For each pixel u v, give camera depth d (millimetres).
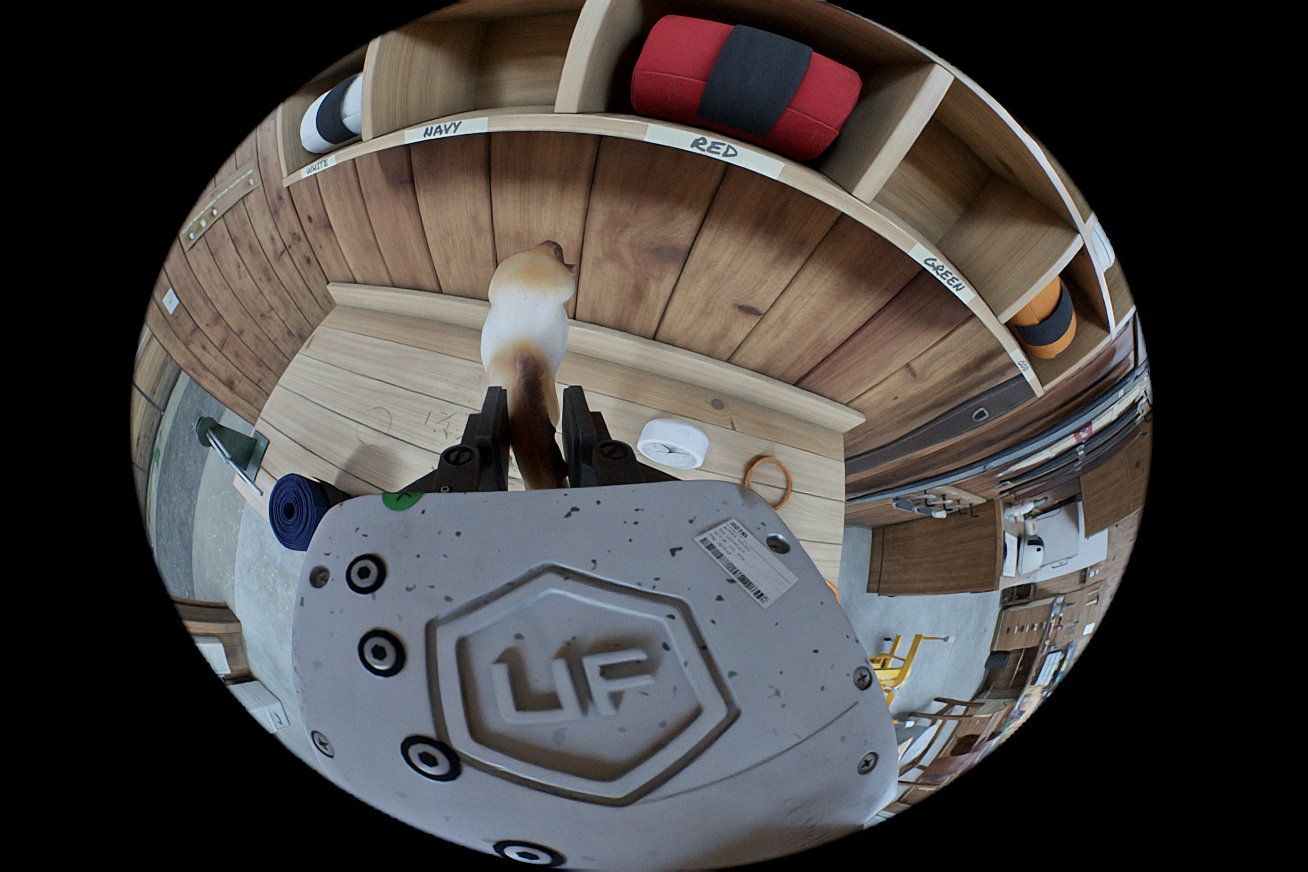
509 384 135
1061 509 552
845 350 399
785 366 471
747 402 552
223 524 546
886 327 332
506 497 53
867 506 1092
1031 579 731
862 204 112
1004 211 76
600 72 74
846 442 651
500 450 92
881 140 70
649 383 526
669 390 528
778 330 405
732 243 296
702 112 101
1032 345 133
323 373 396
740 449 505
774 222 256
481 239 337
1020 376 223
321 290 1026
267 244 463
